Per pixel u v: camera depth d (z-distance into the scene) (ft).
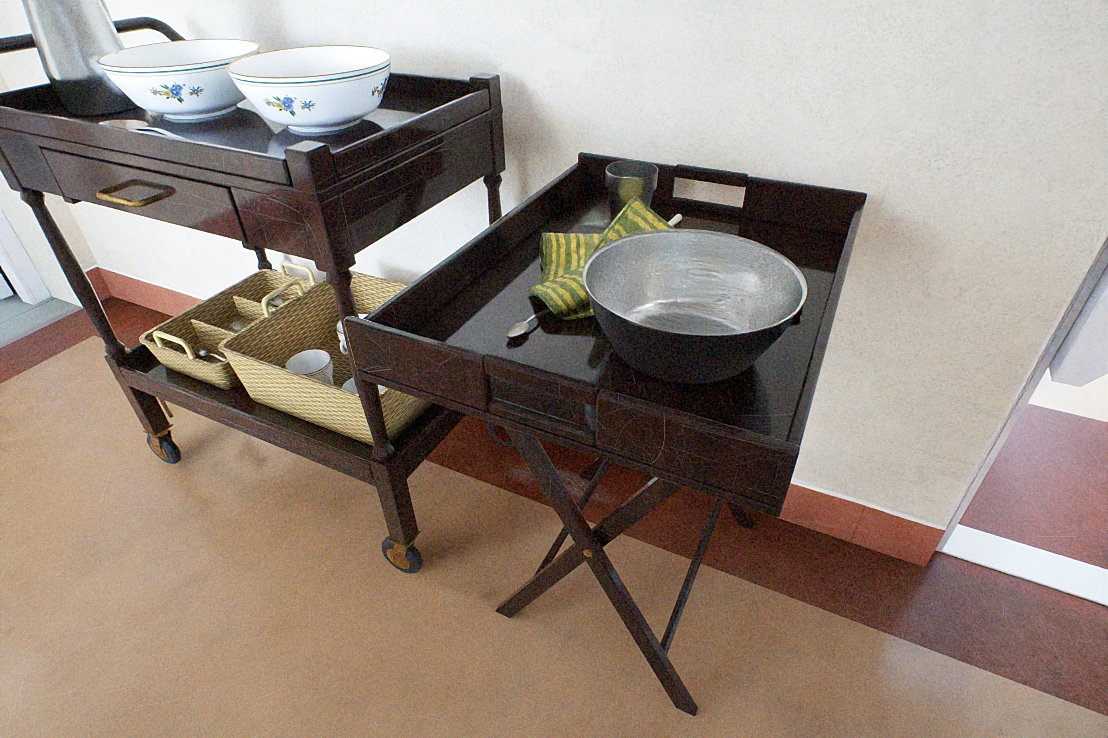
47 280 6.707
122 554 4.119
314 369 4.095
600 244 2.276
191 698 3.363
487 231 2.663
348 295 2.720
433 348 1.912
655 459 1.745
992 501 4.369
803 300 1.932
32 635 3.669
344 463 3.453
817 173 2.991
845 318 3.325
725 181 3.064
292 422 3.803
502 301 2.515
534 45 3.263
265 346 4.003
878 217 2.978
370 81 2.871
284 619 3.727
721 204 3.158
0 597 3.874
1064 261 2.739
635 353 1.962
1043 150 2.559
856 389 3.524
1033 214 2.695
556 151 3.542
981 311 3.004
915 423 3.477
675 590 3.844
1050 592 3.796
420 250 4.445
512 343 2.275
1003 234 2.786
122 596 3.867
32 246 6.420
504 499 4.449
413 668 3.477
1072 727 3.182
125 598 3.856
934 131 2.690
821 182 3.006
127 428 5.115
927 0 2.462
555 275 2.606
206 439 4.995
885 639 3.572
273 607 3.792
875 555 4.027
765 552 4.057
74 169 3.048
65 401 5.407
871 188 2.922
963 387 3.246
